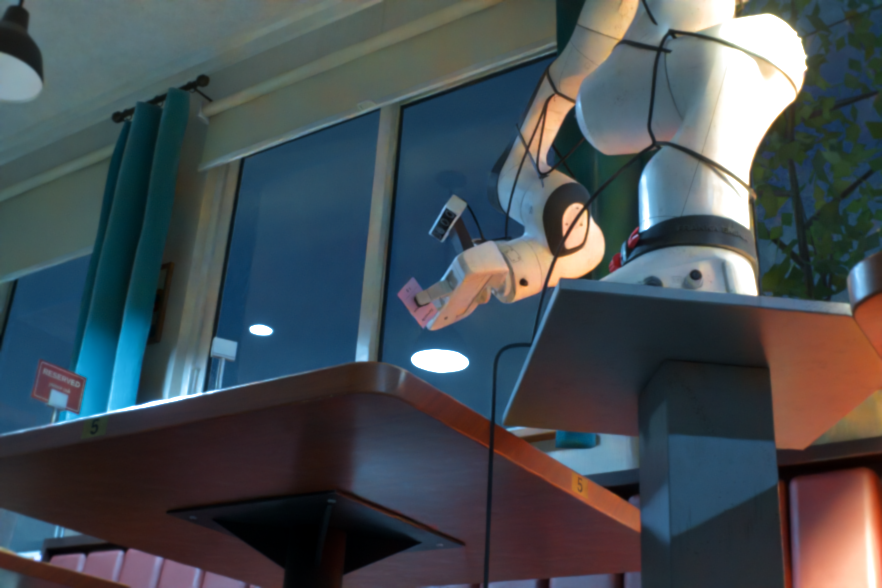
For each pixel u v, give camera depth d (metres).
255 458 1.150
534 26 2.786
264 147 3.221
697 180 1.064
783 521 1.843
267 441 1.094
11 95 2.592
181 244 3.299
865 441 1.806
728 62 1.095
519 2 2.854
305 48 3.346
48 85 3.844
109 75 3.772
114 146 3.649
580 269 1.640
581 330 0.937
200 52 3.599
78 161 3.748
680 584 0.893
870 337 0.786
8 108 3.987
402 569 1.620
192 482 1.253
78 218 3.665
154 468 1.211
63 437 1.165
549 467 1.169
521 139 1.627
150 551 1.624
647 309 0.892
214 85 3.552
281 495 1.279
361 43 3.101
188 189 3.395
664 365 0.981
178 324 3.150
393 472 1.164
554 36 2.718
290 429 1.054
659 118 1.153
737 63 1.092
